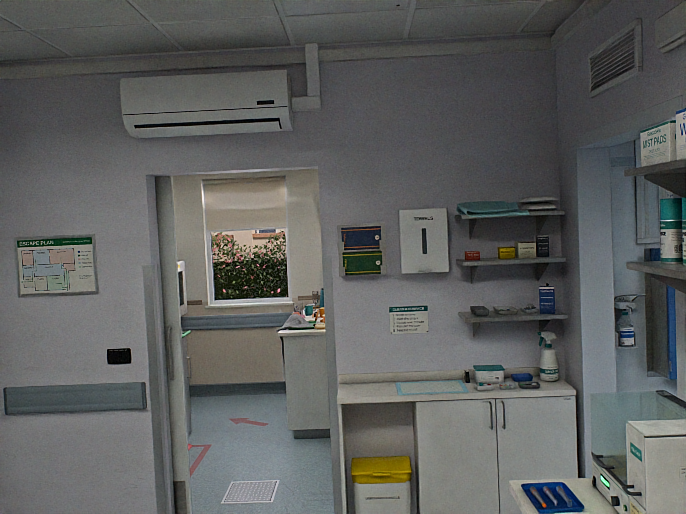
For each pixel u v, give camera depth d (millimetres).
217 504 4084
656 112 2254
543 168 3400
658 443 1641
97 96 3452
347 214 3444
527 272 3431
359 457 3511
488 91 3388
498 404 3181
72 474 3564
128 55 3434
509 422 3184
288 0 2688
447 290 3449
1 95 3467
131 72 3432
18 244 3503
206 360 6763
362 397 3192
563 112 3284
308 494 4170
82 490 3567
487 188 3415
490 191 3415
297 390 5218
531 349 3452
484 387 3208
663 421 1732
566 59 3203
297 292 6697
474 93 3391
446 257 3315
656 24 2134
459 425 3192
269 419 5803
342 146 3426
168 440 3651
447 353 3467
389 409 3492
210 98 3230
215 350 6755
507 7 2932
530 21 3165
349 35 3256
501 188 3412
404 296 3458
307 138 3430
